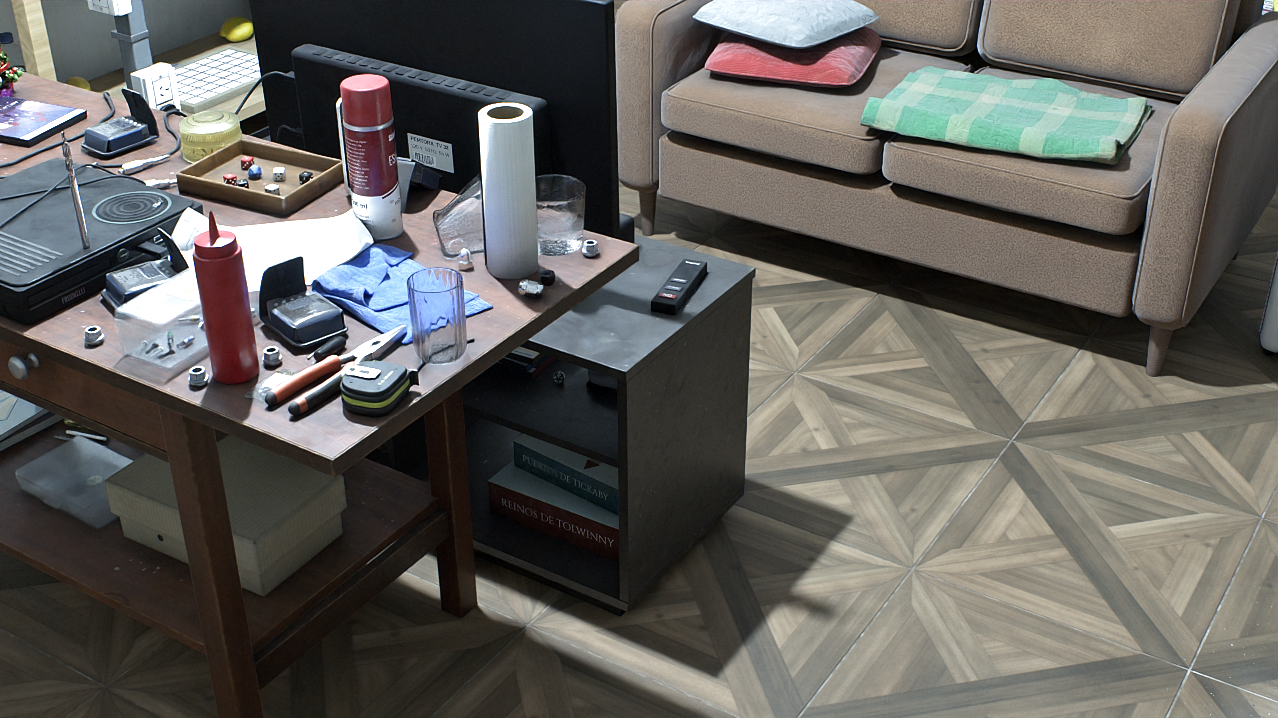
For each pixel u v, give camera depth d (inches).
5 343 79.61
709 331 97.16
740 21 135.47
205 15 181.27
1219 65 122.64
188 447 74.12
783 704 93.23
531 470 105.47
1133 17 131.44
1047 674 95.41
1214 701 93.28
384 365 68.82
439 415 92.33
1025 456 116.21
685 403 97.06
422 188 88.07
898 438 118.41
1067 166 121.39
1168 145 114.49
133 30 111.02
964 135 123.96
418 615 100.53
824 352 129.80
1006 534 107.82
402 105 95.45
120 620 100.22
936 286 140.03
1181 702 93.22
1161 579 103.42
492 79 92.82
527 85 91.52
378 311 75.57
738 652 97.30
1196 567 104.52
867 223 132.62
